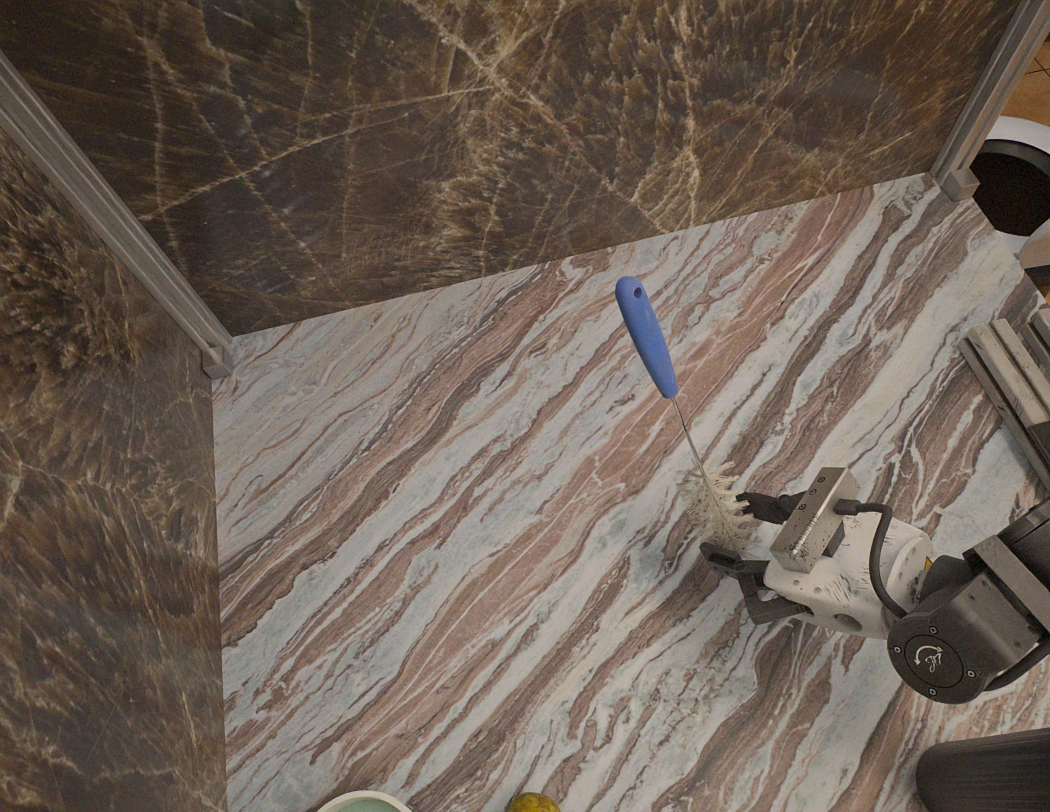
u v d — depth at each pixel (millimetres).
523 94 724
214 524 818
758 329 885
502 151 780
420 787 686
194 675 691
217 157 705
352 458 848
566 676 721
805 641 719
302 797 690
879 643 713
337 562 792
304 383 900
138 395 718
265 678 743
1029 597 448
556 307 923
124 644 593
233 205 760
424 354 906
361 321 937
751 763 674
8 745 448
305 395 892
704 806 661
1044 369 832
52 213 645
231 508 831
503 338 908
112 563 604
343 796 631
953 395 826
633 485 806
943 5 748
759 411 835
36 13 558
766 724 688
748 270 926
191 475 791
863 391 837
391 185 785
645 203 903
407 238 860
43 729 480
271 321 932
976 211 940
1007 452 791
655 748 686
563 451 831
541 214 877
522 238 906
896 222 942
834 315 886
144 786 572
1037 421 761
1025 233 1638
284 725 721
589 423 845
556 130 773
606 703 707
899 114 870
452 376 888
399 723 713
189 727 659
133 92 630
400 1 616
